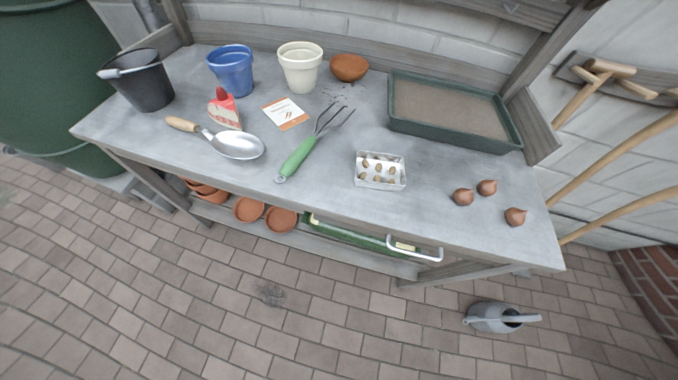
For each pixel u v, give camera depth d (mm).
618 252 1141
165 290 953
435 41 570
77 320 818
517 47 508
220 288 990
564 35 394
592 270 1120
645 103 499
